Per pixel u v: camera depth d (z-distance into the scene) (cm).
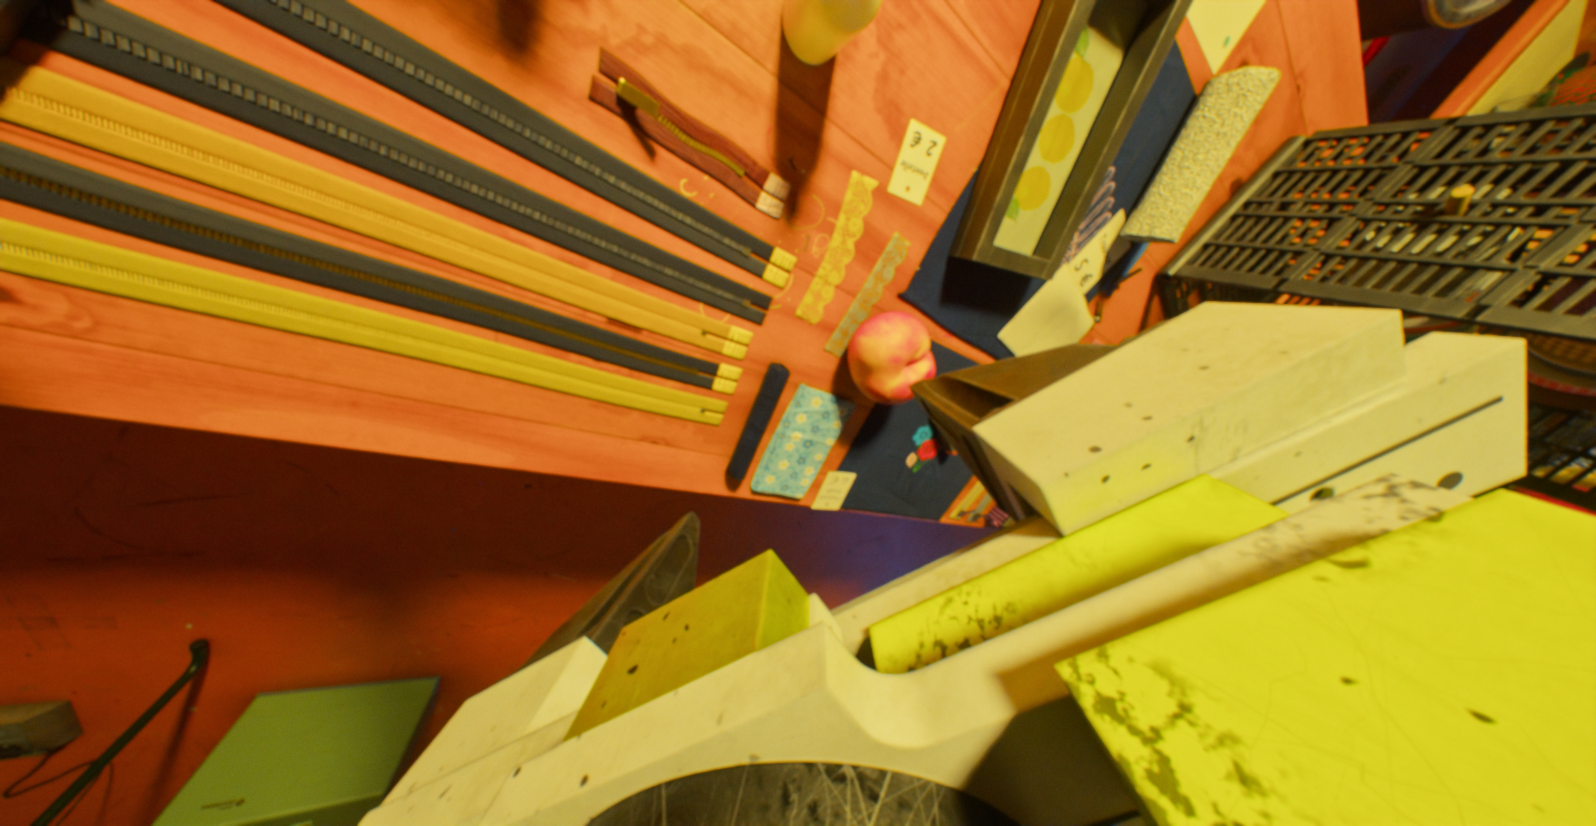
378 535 105.5
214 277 21.2
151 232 19.6
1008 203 31.8
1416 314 32.1
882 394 34.0
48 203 18.1
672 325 31.2
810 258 32.5
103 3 16.1
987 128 32.1
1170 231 38.3
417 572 115.2
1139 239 43.1
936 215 34.5
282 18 17.8
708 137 25.7
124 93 17.4
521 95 21.8
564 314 28.2
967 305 40.6
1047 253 37.0
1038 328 45.9
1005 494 7.1
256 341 23.1
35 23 15.8
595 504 125.0
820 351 37.6
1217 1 33.4
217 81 18.0
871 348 32.1
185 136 18.5
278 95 18.8
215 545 92.9
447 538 113.0
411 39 19.4
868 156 29.9
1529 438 39.7
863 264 34.5
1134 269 47.6
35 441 73.4
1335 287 36.0
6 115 16.6
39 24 15.9
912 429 48.2
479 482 107.8
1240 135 34.9
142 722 92.3
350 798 108.4
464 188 22.8
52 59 16.4
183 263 20.6
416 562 113.5
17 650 89.7
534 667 8.4
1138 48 30.4
